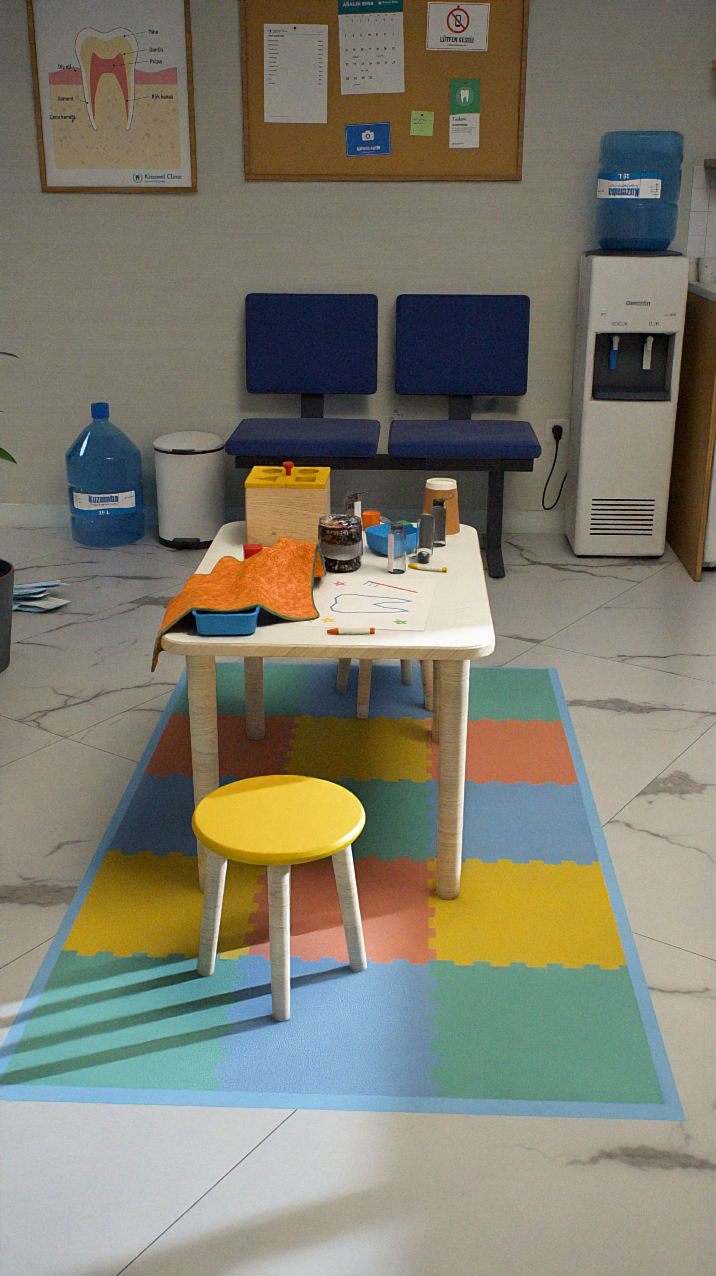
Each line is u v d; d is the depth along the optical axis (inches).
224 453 181.22
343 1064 71.99
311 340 171.15
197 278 172.89
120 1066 71.78
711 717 119.68
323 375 172.00
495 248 169.91
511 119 163.96
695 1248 59.88
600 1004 77.31
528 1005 77.20
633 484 166.02
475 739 114.23
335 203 168.76
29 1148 65.99
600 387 165.14
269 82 163.61
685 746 113.48
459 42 161.04
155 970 80.55
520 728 116.57
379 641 80.98
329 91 163.70
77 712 120.46
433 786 105.29
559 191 167.07
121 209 170.16
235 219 170.00
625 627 143.99
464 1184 63.68
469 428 165.77
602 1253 59.59
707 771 108.64
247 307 170.91
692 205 166.69
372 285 172.25
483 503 182.19
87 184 168.93
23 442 181.89
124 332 175.84
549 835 97.40
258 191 168.64
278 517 100.98
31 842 96.65
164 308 174.48
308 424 167.62
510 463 164.74
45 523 185.50
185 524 173.05
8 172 169.12
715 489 158.50
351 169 166.90
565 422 177.27
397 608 87.26
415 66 162.25
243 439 157.94
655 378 165.43
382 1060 72.32
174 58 163.10
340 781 106.13
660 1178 64.10
